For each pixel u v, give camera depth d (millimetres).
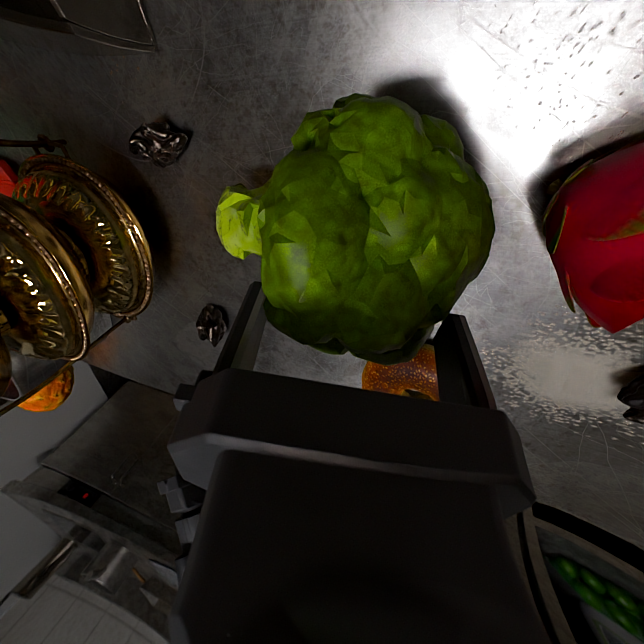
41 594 1984
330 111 150
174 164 295
